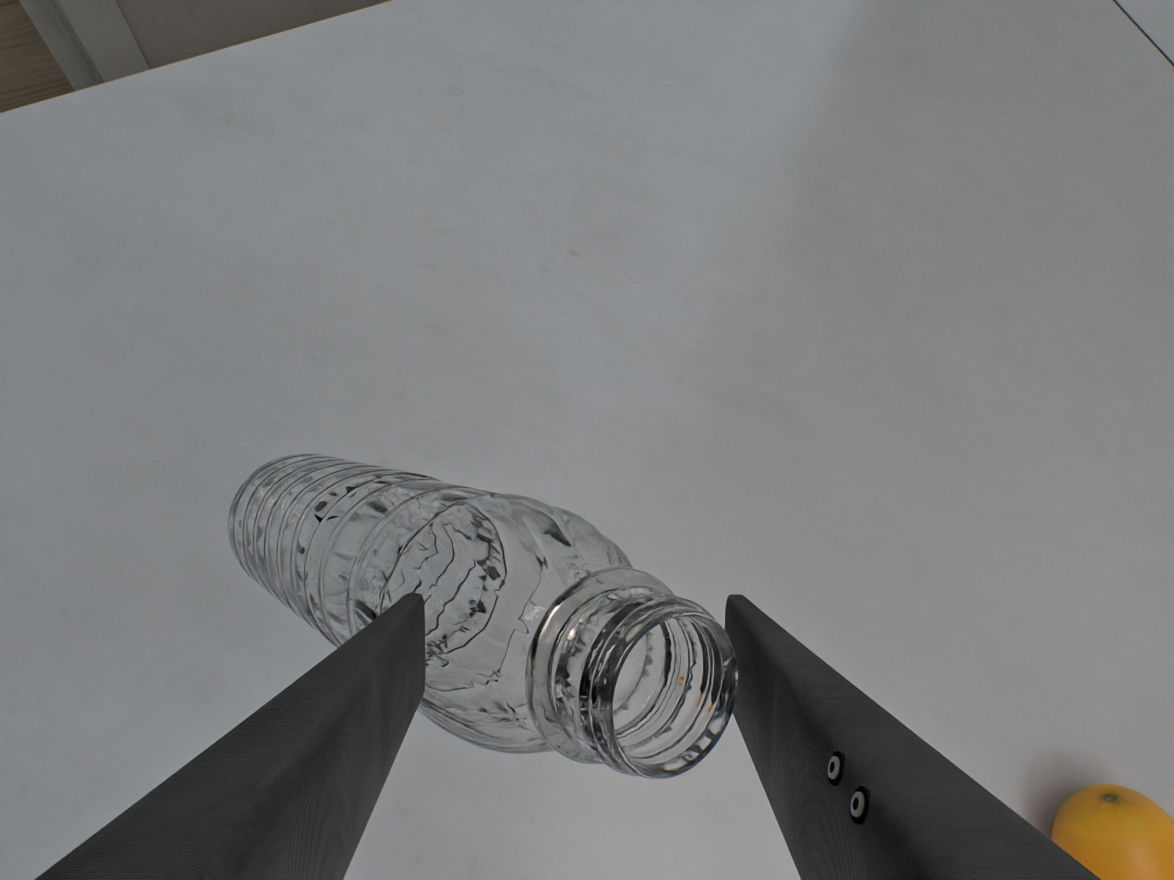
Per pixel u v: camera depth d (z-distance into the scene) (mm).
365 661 119
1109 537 539
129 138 568
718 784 459
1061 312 601
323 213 563
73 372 504
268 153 576
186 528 478
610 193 595
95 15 889
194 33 976
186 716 442
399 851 430
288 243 552
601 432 527
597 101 624
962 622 508
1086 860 419
